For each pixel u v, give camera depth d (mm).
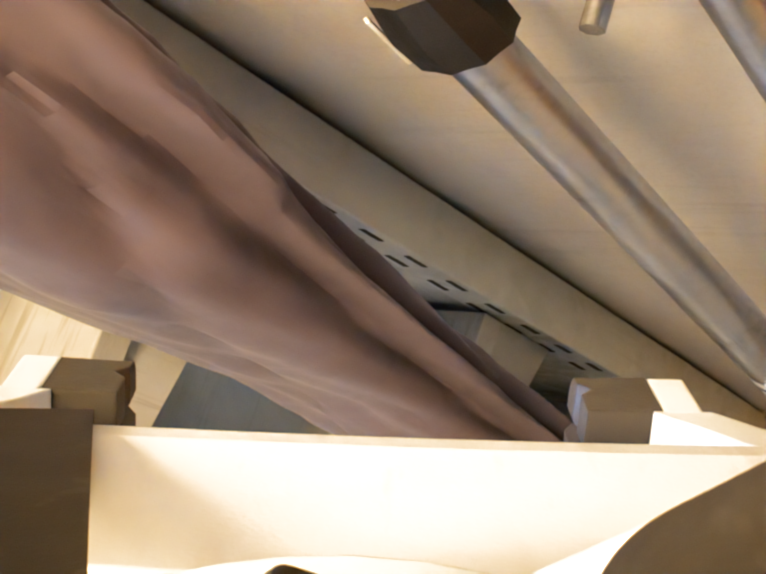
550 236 1023
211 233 569
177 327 626
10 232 522
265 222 600
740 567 51
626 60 734
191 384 1147
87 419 159
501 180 937
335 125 905
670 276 685
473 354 777
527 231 1023
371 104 860
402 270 1020
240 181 573
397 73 809
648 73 743
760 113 760
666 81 747
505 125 594
